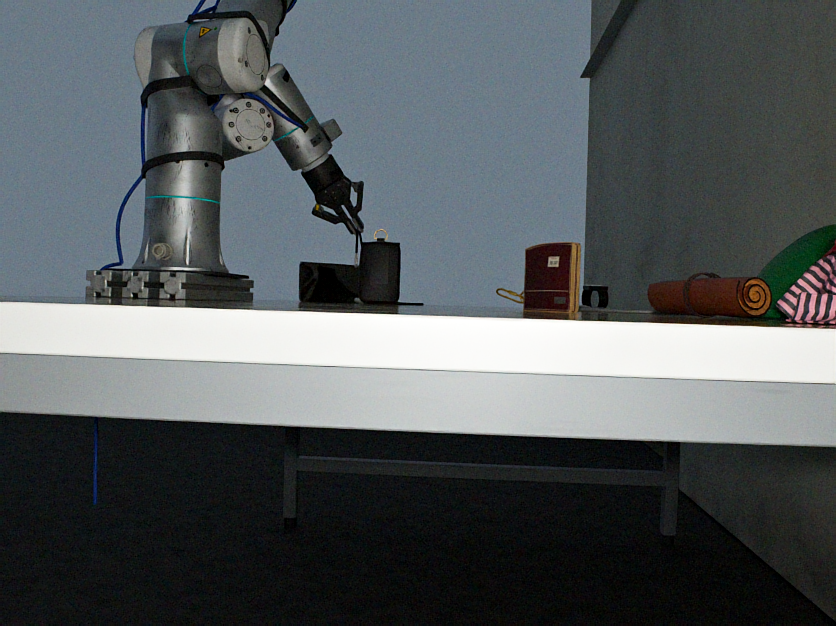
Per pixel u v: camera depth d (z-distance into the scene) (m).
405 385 0.454
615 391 0.446
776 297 0.916
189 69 1.135
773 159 2.108
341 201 1.463
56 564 1.914
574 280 0.918
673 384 0.444
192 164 1.140
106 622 1.588
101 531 2.201
